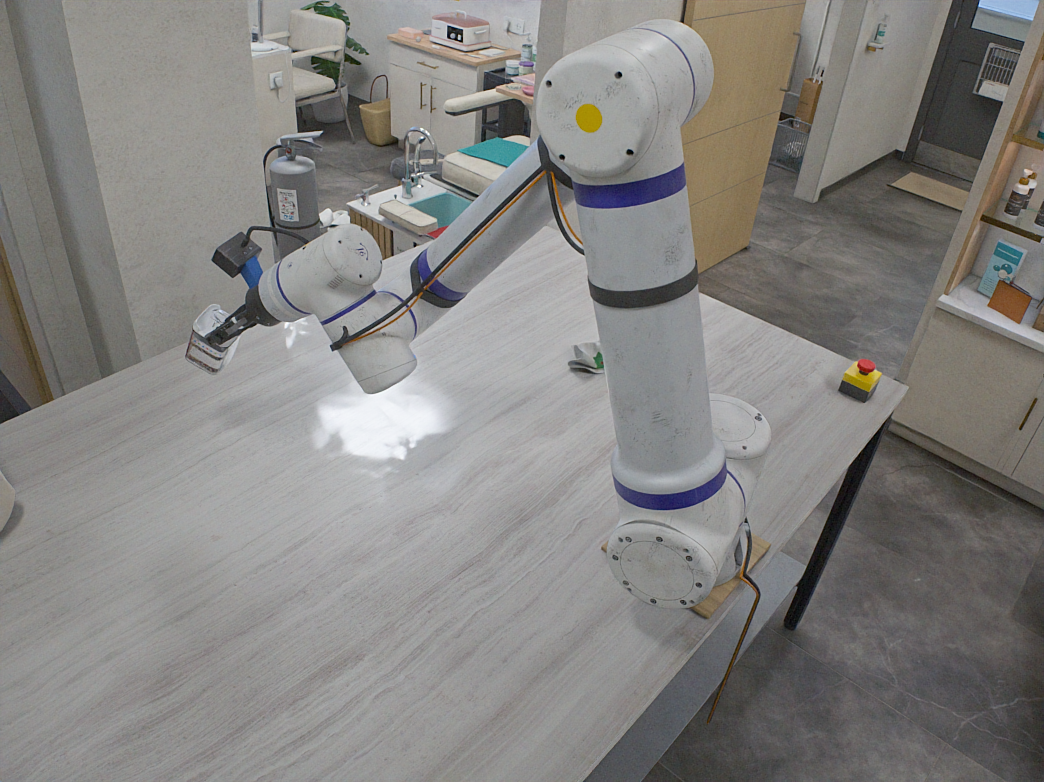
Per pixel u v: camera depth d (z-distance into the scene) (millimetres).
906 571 2641
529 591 1318
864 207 5229
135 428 1563
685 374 980
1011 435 2851
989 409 2871
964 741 2131
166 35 1714
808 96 6235
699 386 1004
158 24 1689
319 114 5707
